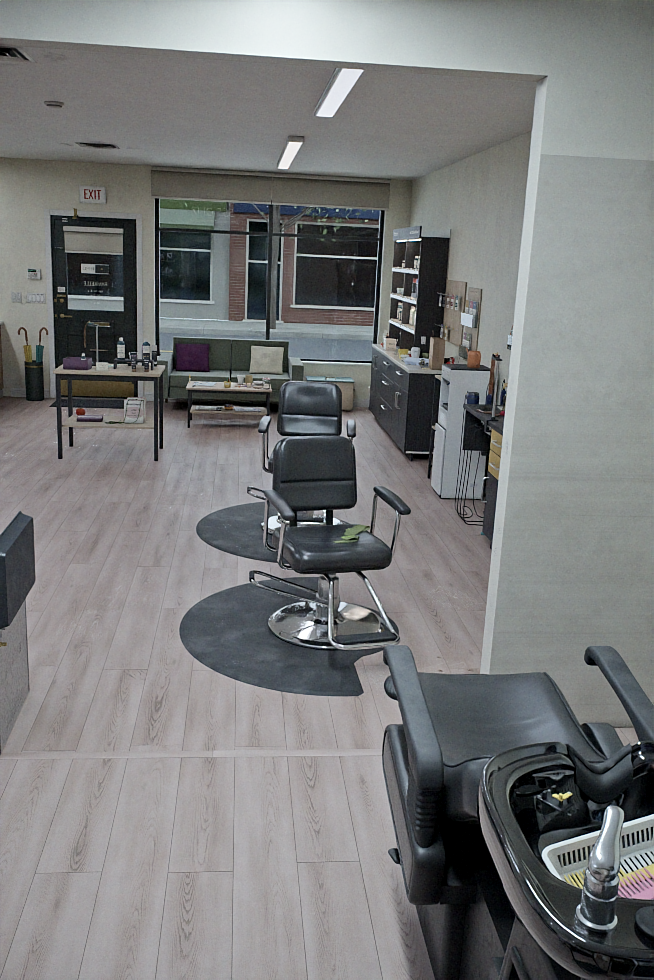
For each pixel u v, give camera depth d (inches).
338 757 133.80
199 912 101.17
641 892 64.31
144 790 123.42
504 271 272.90
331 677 158.27
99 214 414.19
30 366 417.72
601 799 72.38
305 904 103.19
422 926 99.66
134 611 183.91
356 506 269.18
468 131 257.80
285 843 113.71
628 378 131.20
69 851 110.31
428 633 179.85
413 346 384.48
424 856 82.72
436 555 227.77
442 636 178.73
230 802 121.63
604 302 127.97
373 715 146.57
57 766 128.13
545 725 101.51
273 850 112.27
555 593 139.00
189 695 150.32
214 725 141.19
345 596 197.40
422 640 176.40
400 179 422.41
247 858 110.56
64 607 184.27
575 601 139.68
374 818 119.63
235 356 428.96
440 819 91.91
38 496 263.98
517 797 68.87
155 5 113.07
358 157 337.96
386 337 389.13
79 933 97.26
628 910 55.04
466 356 310.71
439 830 85.35
